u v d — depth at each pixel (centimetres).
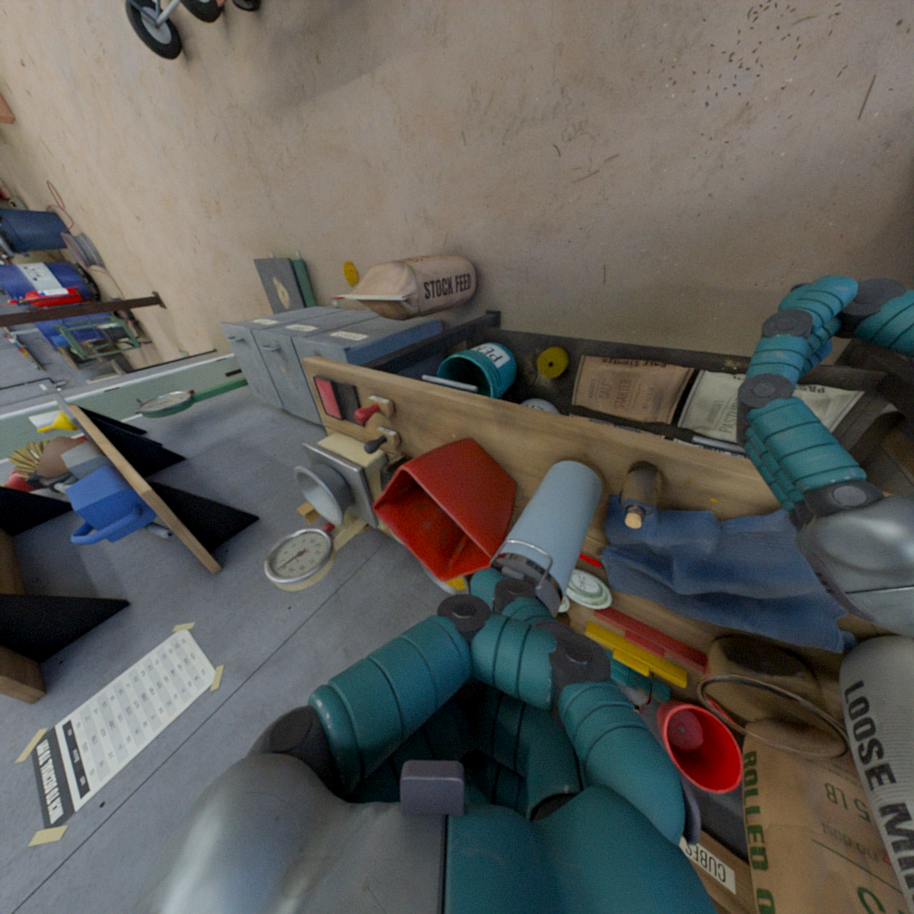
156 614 83.7
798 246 77.5
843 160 67.9
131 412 198.1
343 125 129.5
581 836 7.4
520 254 115.6
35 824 53.3
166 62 169.0
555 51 84.3
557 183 98.6
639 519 31.7
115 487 77.4
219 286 267.8
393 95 112.8
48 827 52.9
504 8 85.6
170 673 71.6
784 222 76.8
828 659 37.6
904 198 66.1
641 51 76.0
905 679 27.7
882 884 31.8
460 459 47.2
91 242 414.8
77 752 60.8
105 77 208.1
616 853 7.0
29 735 63.4
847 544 16.5
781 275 81.5
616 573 50.3
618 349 93.5
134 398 217.8
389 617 80.2
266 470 136.7
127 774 58.0
